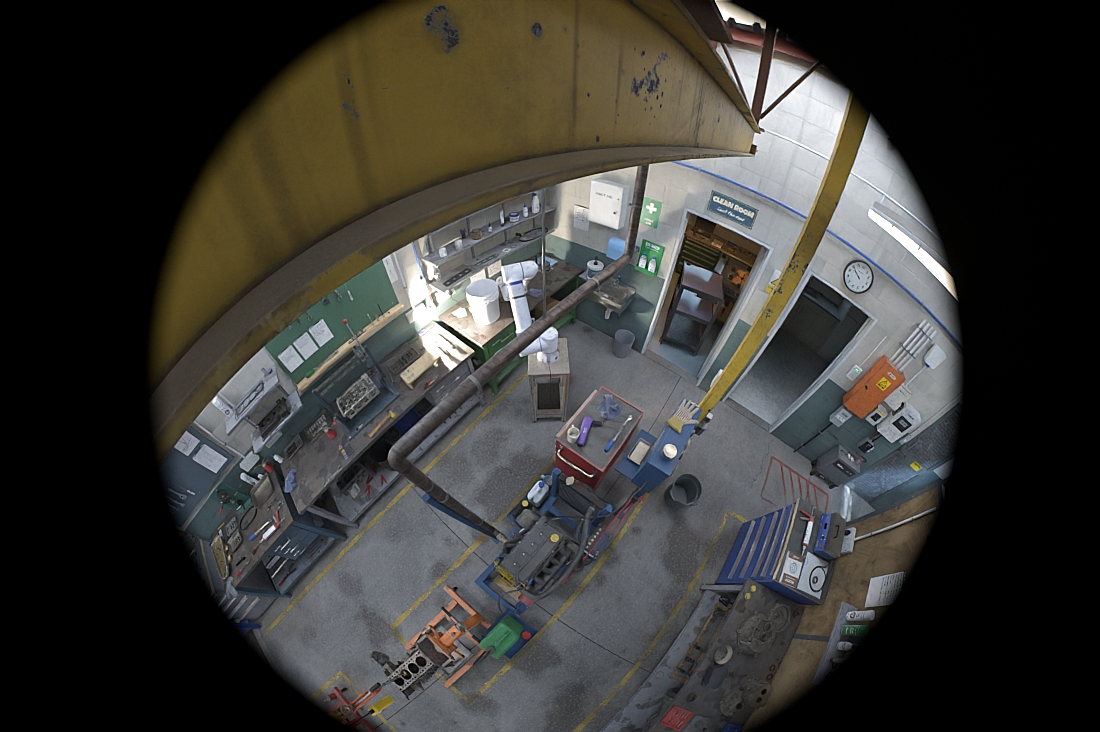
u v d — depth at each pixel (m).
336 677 1.113
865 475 2.041
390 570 2.009
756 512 2.365
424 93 0.067
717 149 0.434
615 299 3.264
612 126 0.164
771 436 2.932
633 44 0.114
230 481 1.288
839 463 2.122
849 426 2.024
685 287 3.021
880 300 1.257
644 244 2.673
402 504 2.451
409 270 2.248
